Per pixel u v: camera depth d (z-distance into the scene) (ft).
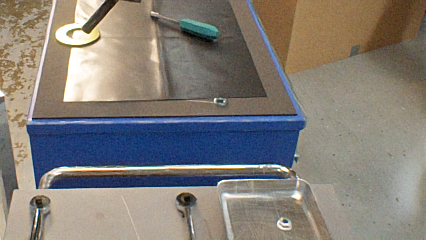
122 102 3.340
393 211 6.389
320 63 9.013
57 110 3.272
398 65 9.048
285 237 2.515
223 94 3.404
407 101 8.206
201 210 2.699
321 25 8.544
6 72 8.867
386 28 9.306
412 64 9.074
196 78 3.554
